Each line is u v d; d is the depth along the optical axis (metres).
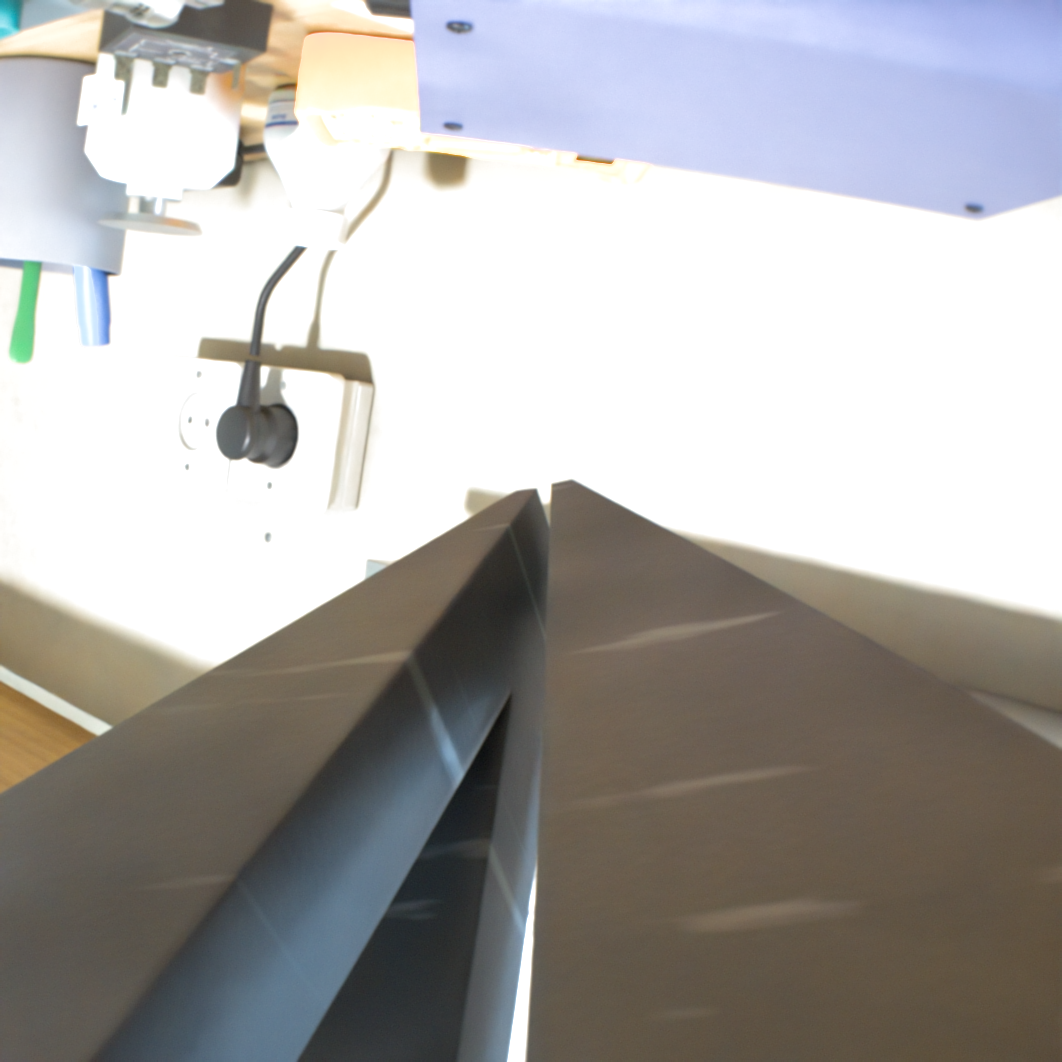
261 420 0.748
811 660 0.052
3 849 0.055
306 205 0.606
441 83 0.321
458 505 0.712
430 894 0.076
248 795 0.055
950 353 0.497
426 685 0.069
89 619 1.010
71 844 0.055
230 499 0.868
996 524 0.486
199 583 0.898
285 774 0.057
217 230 0.872
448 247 0.710
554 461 0.659
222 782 0.057
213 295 0.877
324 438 0.741
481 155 0.541
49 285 1.049
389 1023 0.072
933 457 0.505
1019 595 0.480
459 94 0.331
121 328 0.966
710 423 0.588
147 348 0.940
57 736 0.958
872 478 0.527
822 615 0.056
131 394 0.957
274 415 0.752
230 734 0.062
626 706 0.054
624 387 0.624
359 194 0.763
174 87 0.523
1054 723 0.442
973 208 0.357
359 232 0.765
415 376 0.733
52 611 1.054
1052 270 0.462
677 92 0.293
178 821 0.055
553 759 0.051
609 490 0.634
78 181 0.592
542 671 0.091
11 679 1.112
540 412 0.665
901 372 0.514
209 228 0.879
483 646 0.079
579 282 0.642
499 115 0.350
